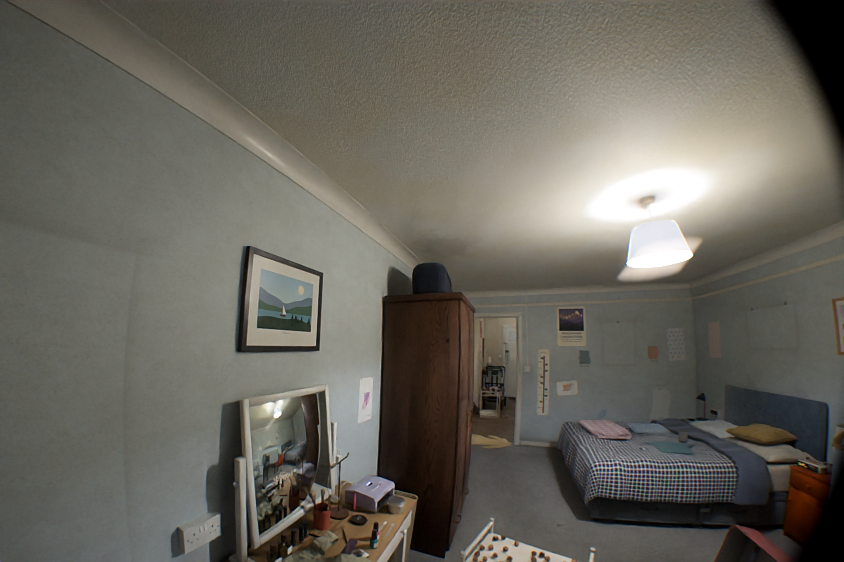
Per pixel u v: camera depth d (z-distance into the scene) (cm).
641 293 330.7
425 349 201.4
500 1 52.1
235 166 103.4
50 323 53.3
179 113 81.7
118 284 67.9
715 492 133.4
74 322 58.0
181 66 73.5
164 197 79.2
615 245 203.5
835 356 98.1
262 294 112.8
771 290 161.4
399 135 109.7
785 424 132.4
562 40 58.4
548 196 144.5
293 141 115.7
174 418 79.5
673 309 305.0
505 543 123.5
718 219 130.5
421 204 170.3
